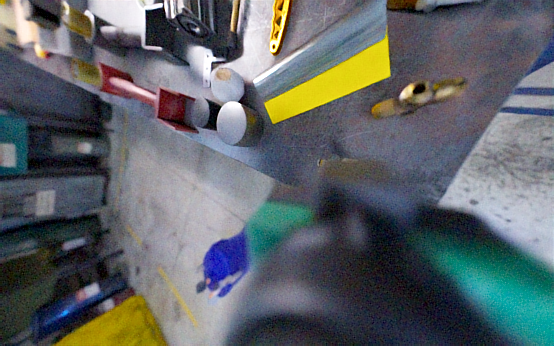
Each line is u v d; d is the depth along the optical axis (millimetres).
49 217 2866
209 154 1760
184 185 2026
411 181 152
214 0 274
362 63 160
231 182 1592
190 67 327
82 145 2908
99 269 3288
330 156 188
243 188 1507
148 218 2508
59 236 3108
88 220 3421
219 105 282
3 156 2423
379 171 51
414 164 151
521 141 710
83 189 3007
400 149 156
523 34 125
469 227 53
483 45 133
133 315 2323
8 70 2613
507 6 129
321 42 159
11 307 2274
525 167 708
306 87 187
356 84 169
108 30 399
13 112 2414
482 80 133
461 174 783
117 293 2746
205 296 1816
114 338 2120
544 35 122
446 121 141
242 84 239
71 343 2041
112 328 2189
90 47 577
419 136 149
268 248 58
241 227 1531
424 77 148
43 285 2394
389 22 160
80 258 3415
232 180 1584
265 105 218
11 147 2437
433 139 145
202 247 1850
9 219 2617
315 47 162
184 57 335
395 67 157
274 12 215
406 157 154
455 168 139
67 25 407
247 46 250
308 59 168
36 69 2747
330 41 155
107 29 403
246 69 253
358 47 155
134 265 2725
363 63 160
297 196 74
